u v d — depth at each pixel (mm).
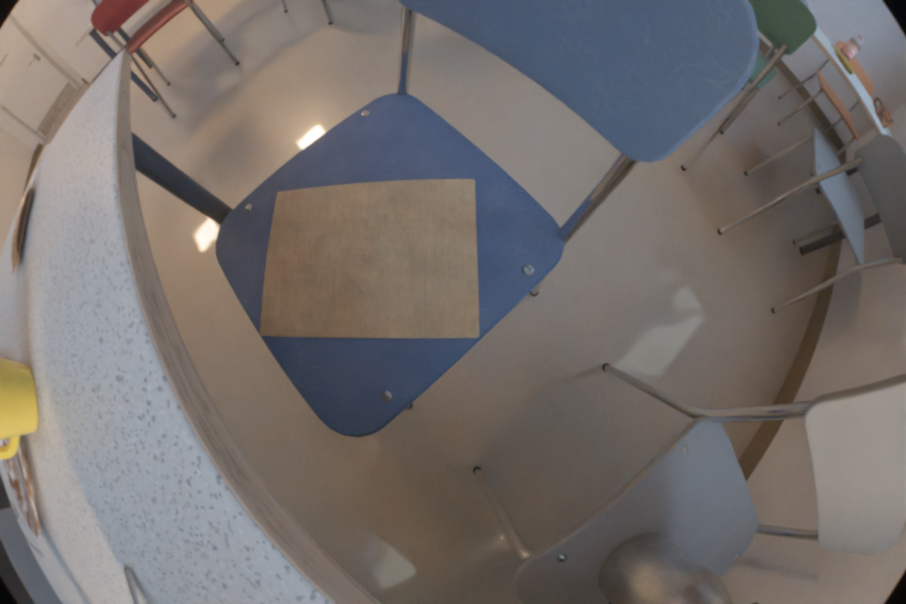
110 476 92
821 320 749
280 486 772
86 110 147
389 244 400
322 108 977
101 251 114
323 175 421
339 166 422
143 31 611
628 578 262
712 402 796
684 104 165
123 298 109
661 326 840
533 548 739
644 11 133
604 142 944
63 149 140
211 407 121
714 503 332
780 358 810
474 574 726
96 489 90
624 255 876
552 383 820
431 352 379
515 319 849
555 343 837
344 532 750
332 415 367
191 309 861
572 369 825
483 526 755
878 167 196
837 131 948
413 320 384
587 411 805
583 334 840
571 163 927
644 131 211
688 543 322
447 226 404
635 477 359
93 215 119
